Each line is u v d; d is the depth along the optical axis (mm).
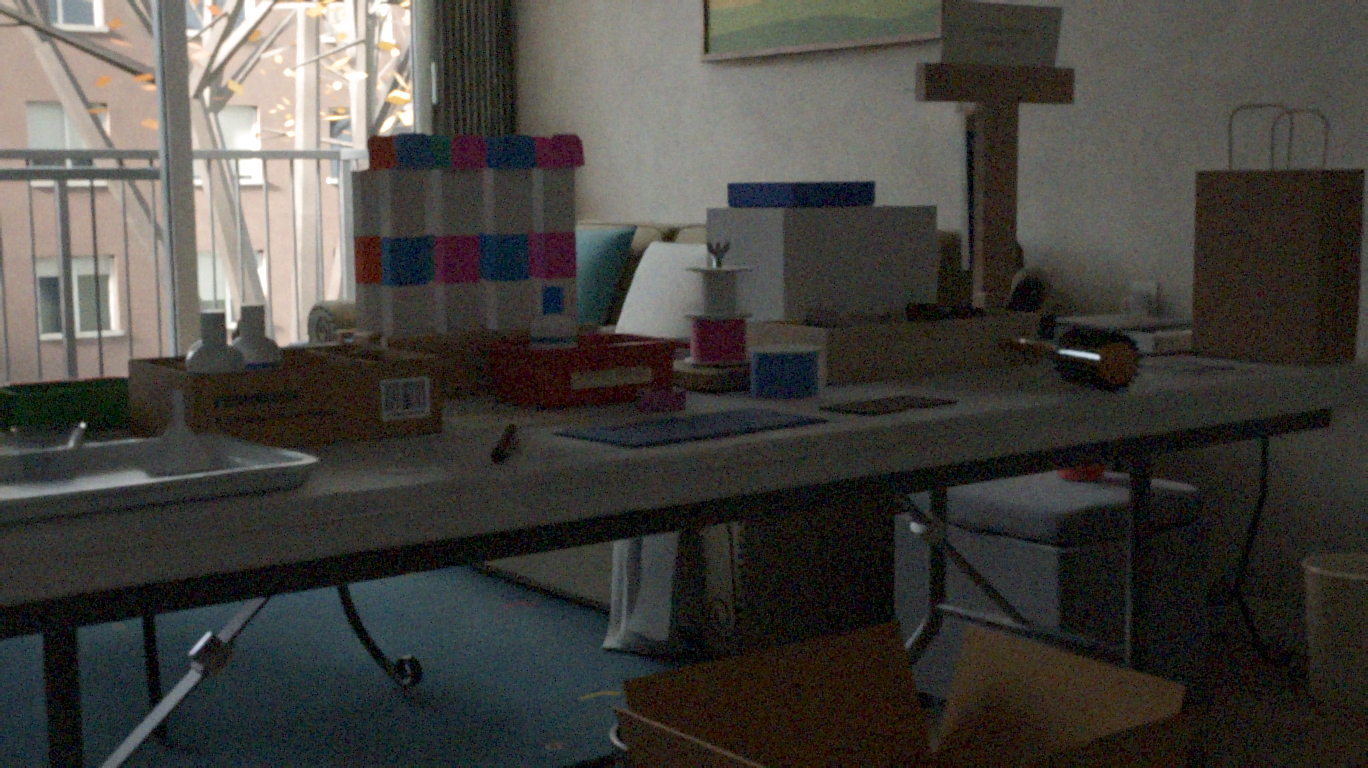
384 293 1621
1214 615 3611
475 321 1667
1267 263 1866
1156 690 1860
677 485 1313
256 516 1112
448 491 1195
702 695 1912
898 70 4232
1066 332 1650
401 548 1225
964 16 2044
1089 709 1919
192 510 1096
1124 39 3689
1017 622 2134
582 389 1566
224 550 1102
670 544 3407
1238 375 1765
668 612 3399
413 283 1623
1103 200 3767
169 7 5077
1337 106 3310
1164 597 2945
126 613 1111
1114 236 3751
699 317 1689
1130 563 1997
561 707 3123
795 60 4529
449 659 3443
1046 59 2145
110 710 3138
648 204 5098
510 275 1686
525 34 5553
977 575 2061
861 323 1781
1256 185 1868
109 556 1058
